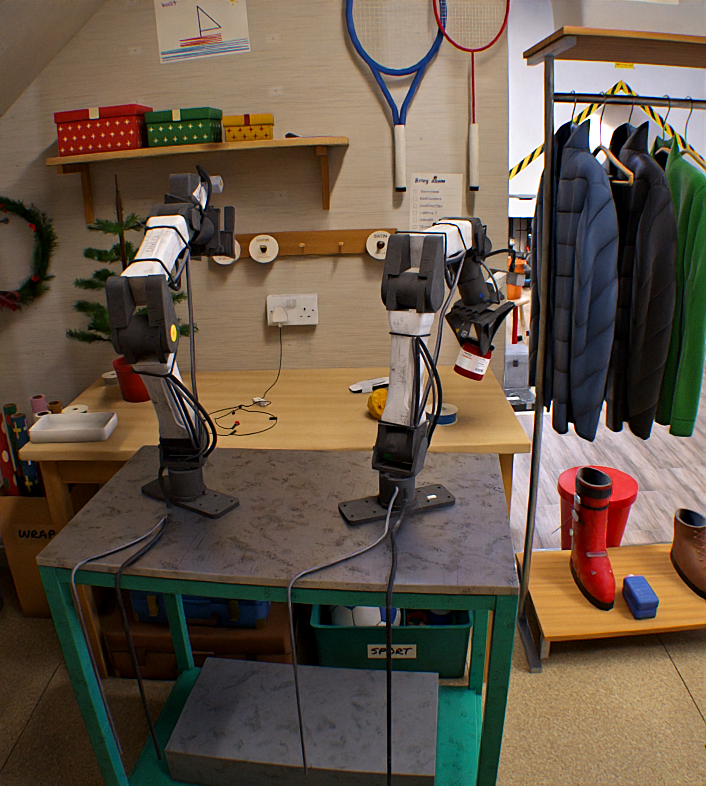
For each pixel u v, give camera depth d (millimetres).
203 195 1306
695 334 1497
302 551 1081
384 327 2057
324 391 1896
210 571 1030
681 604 1881
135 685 1818
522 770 1499
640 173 1439
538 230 1795
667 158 1589
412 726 1360
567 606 1924
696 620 1804
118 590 1019
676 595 1925
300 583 1010
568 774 1473
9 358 2116
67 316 2066
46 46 1705
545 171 1603
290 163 1903
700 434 3337
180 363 2109
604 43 1405
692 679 1731
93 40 1788
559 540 2484
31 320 2072
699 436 3314
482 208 1932
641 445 3249
